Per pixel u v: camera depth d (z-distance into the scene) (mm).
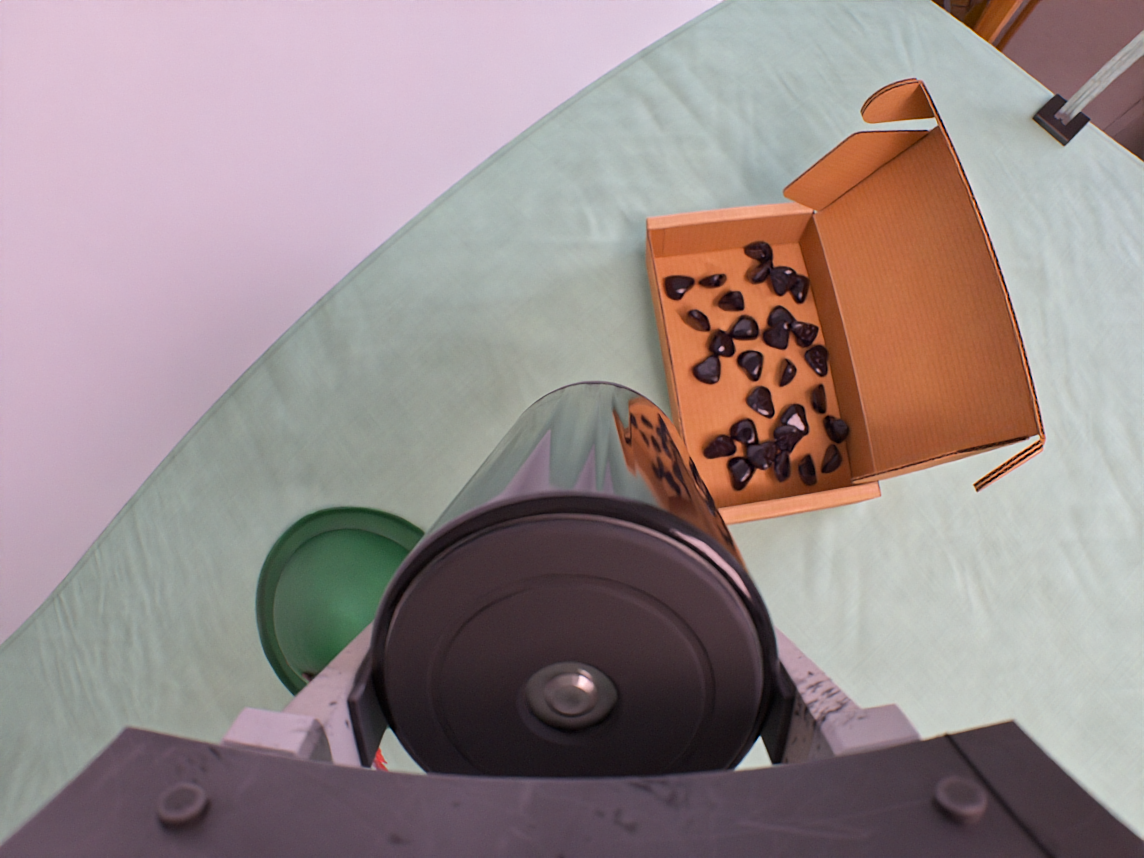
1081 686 535
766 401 619
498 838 59
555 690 104
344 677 105
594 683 105
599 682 105
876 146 475
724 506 617
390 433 667
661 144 706
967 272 438
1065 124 655
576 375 660
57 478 552
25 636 665
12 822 616
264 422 685
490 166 721
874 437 544
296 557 607
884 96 418
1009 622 561
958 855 50
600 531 97
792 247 663
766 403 619
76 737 630
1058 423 596
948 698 554
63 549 636
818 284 627
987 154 669
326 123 509
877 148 478
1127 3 1087
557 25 603
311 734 83
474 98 620
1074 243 635
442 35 514
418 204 704
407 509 649
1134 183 642
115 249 430
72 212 373
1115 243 629
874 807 59
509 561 99
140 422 609
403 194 670
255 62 401
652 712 102
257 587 636
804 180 530
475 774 107
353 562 563
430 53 524
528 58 621
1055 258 634
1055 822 53
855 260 553
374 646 106
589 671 105
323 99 483
